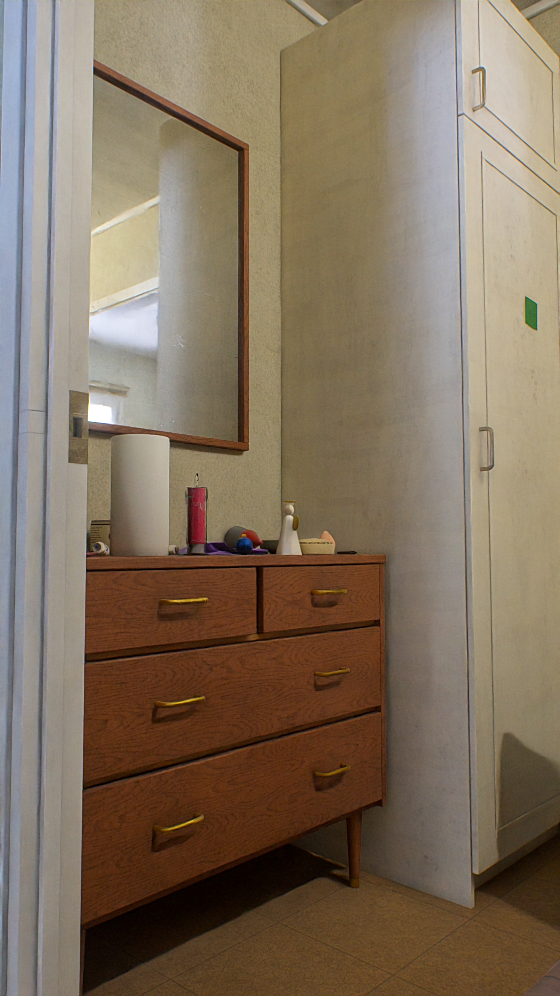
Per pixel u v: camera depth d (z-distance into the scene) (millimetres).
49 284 1139
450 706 1769
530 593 1966
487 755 1758
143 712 1323
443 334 1830
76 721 1138
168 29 1941
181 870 1368
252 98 2162
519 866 1938
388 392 1932
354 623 1808
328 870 1916
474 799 1719
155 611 1353
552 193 2200
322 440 2074
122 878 1276
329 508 2046
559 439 2152
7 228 1153
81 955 1260
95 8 1777
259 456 2112
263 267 2161
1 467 1129
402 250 1924
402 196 1932
